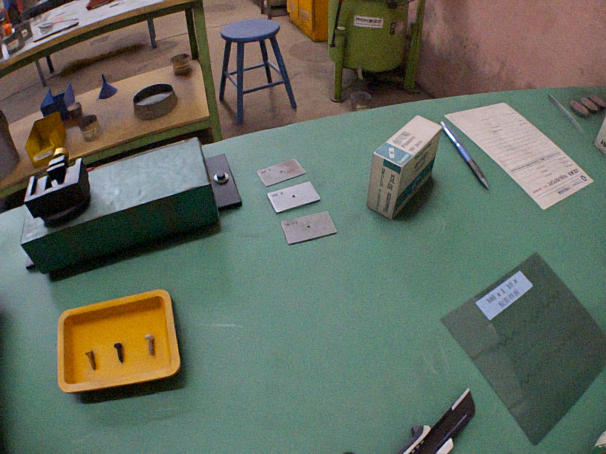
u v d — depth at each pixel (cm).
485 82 165.0
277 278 35.8
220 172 43.6
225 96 211.7
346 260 37.0
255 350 31.1
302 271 36.3
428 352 30.6
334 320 32.9
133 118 162.1
